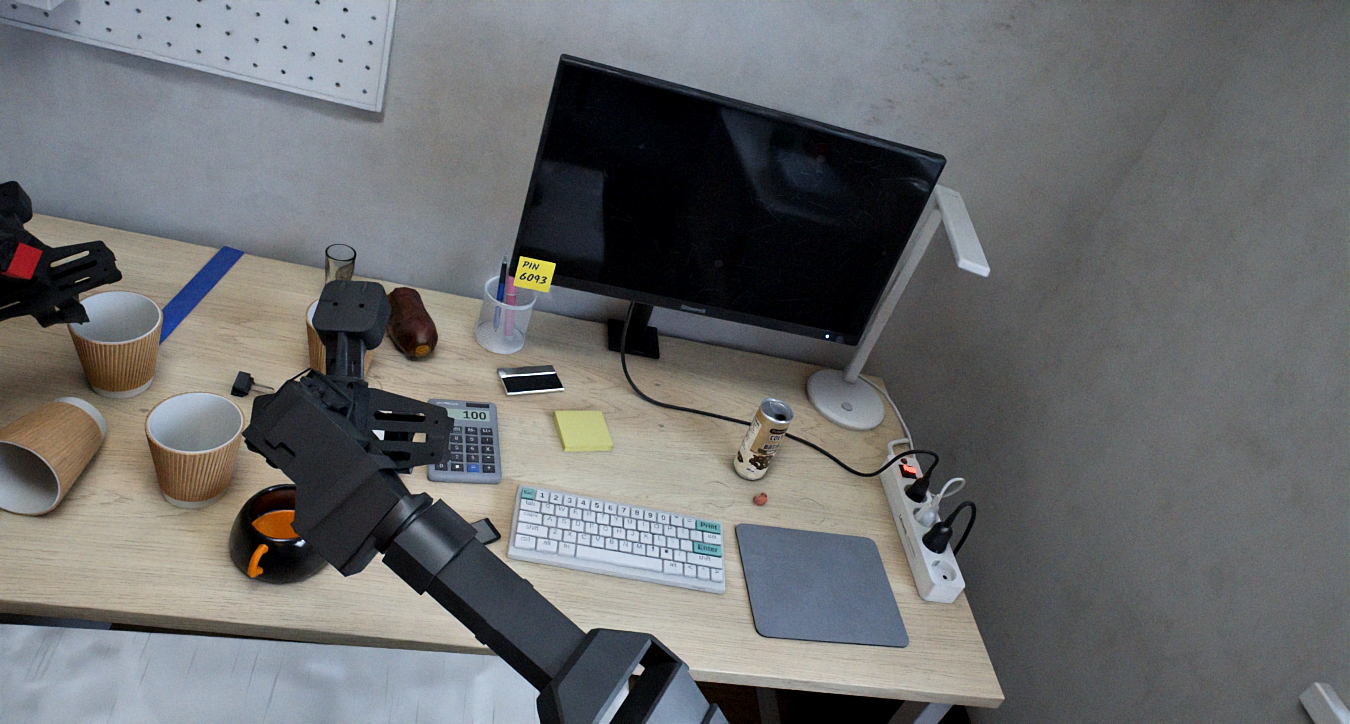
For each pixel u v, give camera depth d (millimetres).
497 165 1481
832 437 1598
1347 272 1171
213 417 1123
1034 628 1607
